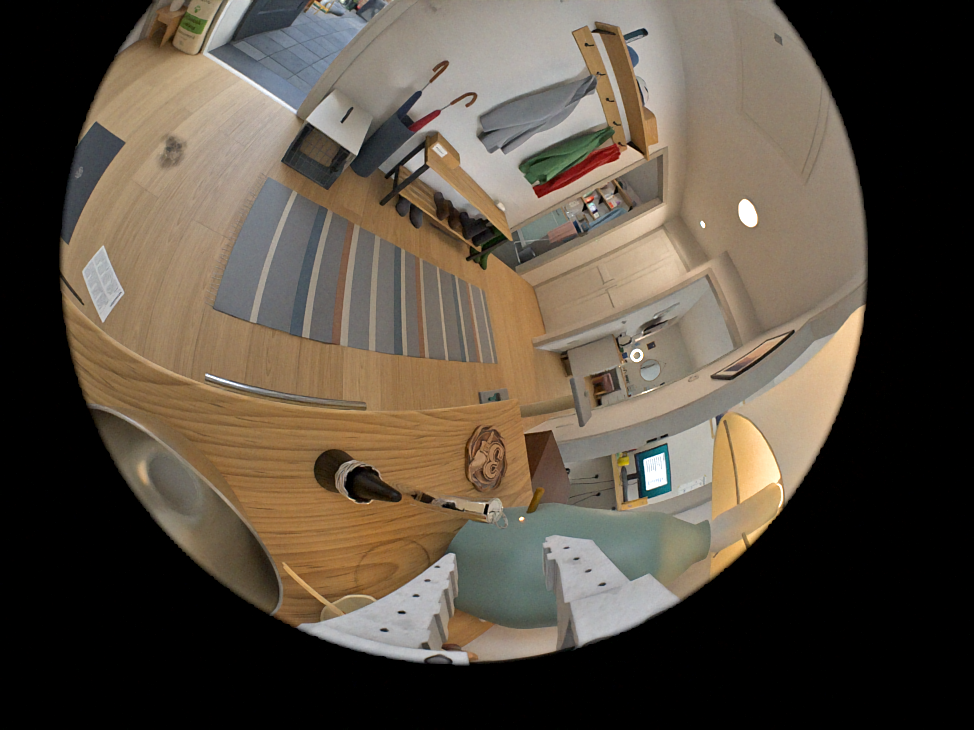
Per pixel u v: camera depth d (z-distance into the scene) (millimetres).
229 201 666
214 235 583
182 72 378
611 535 65
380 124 1352
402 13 779
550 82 1208
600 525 79
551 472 712
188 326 410
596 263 3065
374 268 1230
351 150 1004
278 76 1031
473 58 1073
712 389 701
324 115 922
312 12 1607
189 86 449
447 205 1750
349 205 1259
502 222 1938
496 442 212
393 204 1608
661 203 2232
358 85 1106
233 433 63
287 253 842
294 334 741
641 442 743
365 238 1262
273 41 1018
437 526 114
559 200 2117
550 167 1579
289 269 826
